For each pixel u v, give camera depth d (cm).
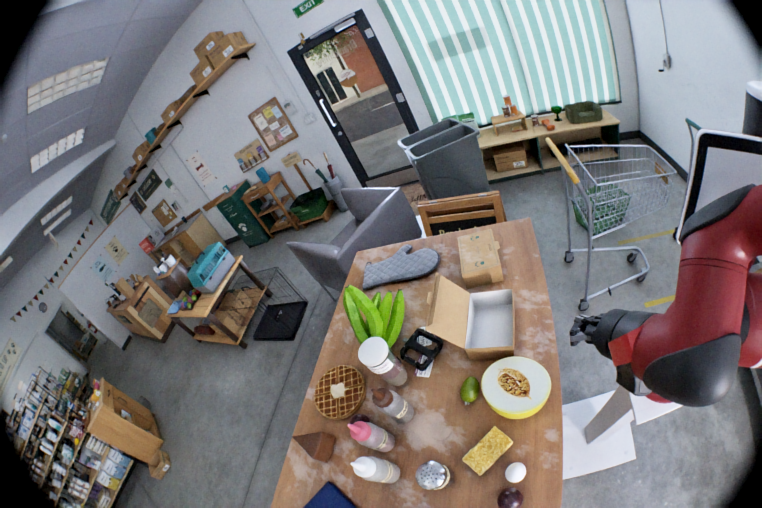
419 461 54.2
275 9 213.4
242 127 329.2
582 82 208.6
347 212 367.7
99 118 256.7
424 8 200.1
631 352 22.7
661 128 171.8
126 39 160.6
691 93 107.2
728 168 13.5
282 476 61.1
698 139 14.9
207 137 346.5
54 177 241.8
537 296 72.8
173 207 465.9
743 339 13.6
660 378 16.6
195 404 222.3
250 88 287.2
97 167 405.3
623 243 158.2
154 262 555.2
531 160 267.0
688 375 13.0
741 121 63.7
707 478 38.7
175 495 140.6
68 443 117.4
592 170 225.3
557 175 243.6
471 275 82.1
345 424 68.9
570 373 123.5
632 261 144.7
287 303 275.1
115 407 174.1
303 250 190.9
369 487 52.7
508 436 50.2
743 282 10.6
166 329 360.2
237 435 178.3
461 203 144.3
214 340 267.2
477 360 68.0
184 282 262.5
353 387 76.1
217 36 221.8
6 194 129.7
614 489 68.1
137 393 283.6
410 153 191.1
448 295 71.6
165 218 505.2
